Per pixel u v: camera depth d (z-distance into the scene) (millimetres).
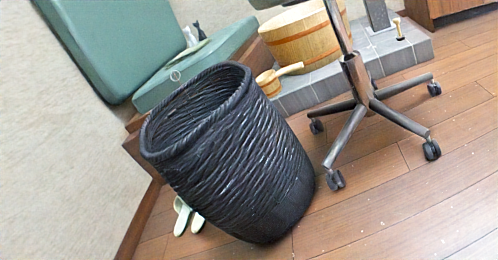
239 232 346
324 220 478
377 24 1161
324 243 429
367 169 601
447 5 1264
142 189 440
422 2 1270
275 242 423
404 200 513
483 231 430
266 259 384
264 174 382
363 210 498
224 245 397
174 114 367
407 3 1544
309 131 761
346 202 519
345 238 440
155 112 313
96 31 317
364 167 608
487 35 1196
